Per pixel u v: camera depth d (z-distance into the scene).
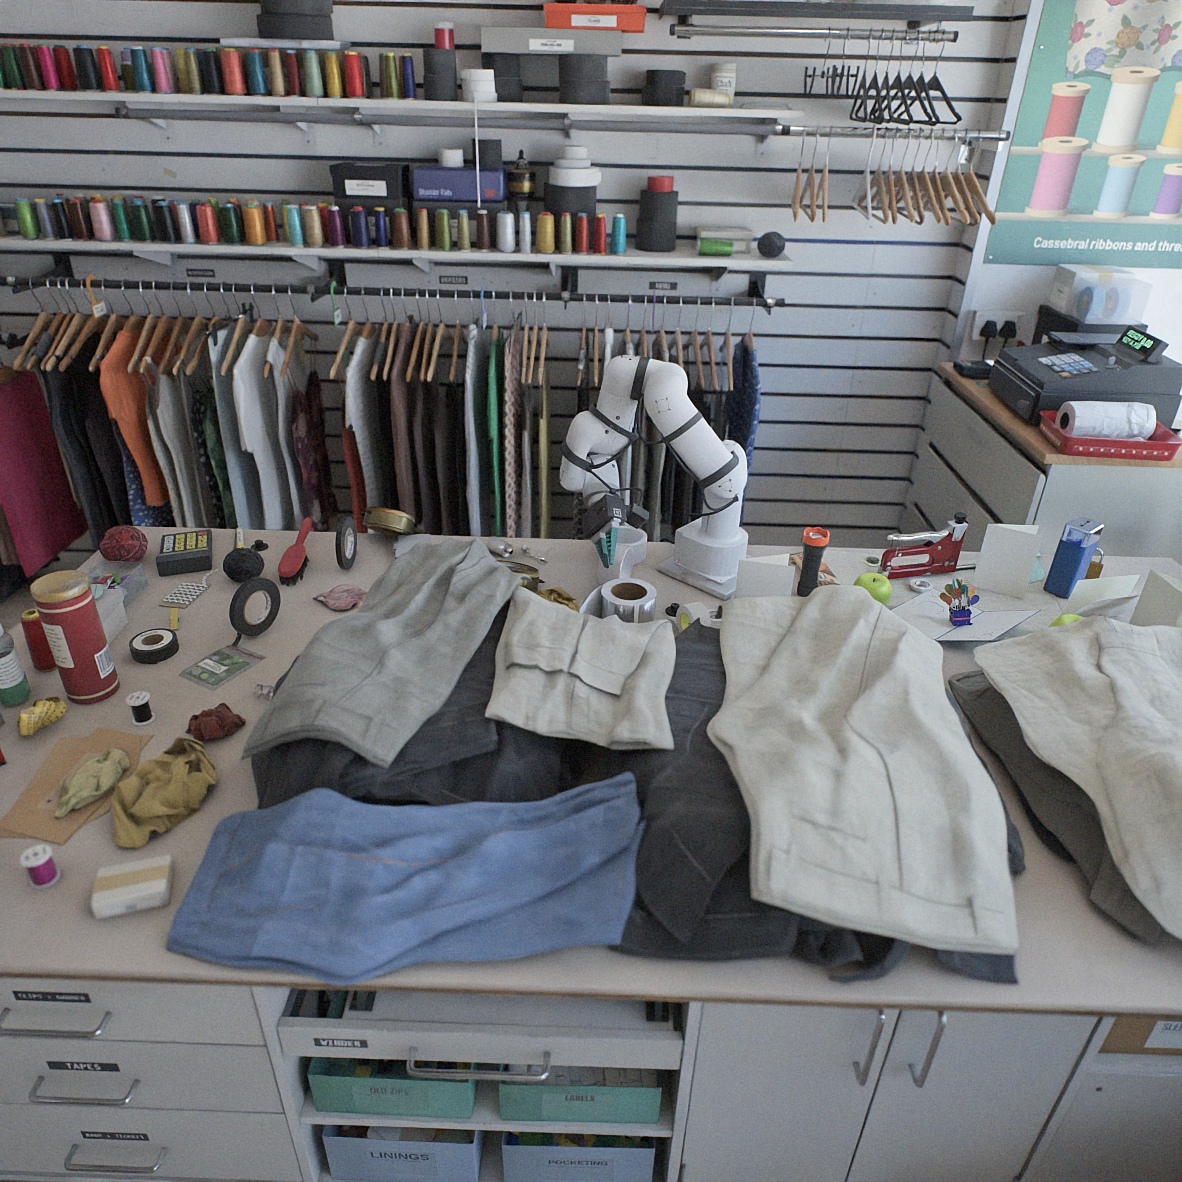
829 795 1.056
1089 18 2.348
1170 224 2.598
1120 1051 1.291
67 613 1.376
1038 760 1.300
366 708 1.148
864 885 1.019
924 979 1.044
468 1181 1.501
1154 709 1.259
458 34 2.507
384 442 2.664
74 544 3.374
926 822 1.071
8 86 2.433
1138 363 2.191
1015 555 1.805
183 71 2.446
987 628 1.659
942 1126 1.371
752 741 1.146
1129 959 1.075
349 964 1.018
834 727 1.169
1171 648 1.387
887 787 1.082
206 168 2.699
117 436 2.679
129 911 1.098
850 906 1.006
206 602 1.752
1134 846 1.088
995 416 2.385
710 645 1.391
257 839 1.119
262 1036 1.293
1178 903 1.053
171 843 1.202
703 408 2.701
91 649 1.424
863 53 2.507
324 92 2.452
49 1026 1.293
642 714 1.196
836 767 1.076
